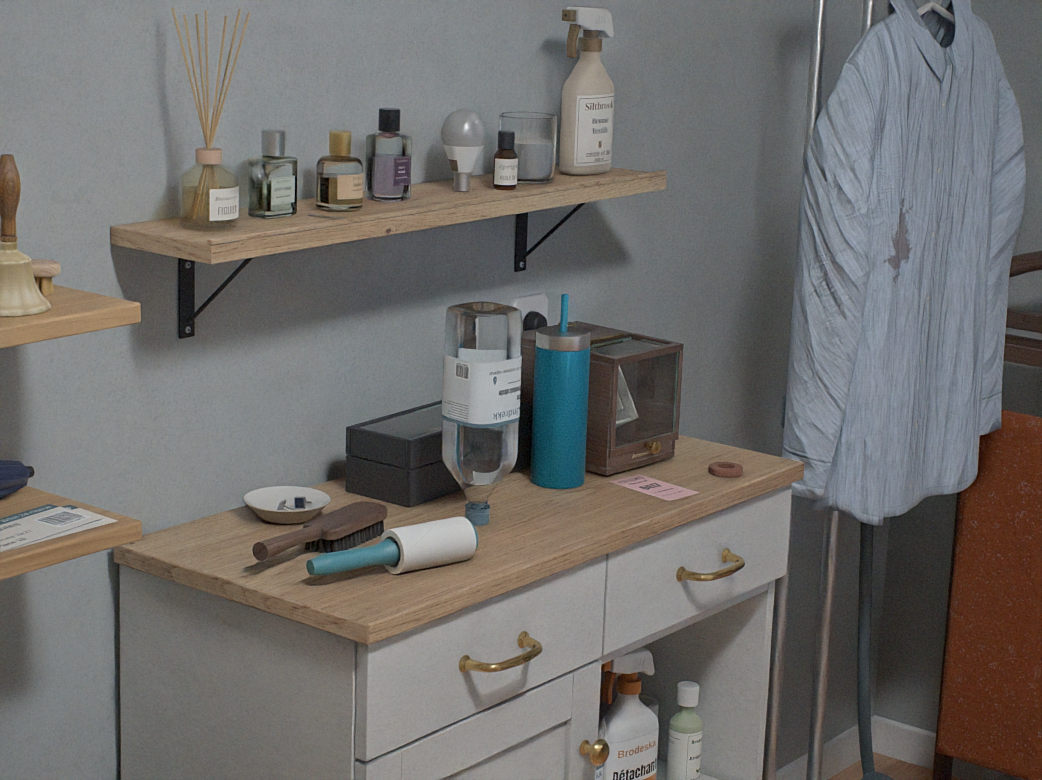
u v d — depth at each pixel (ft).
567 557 8.541
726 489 9.464
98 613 8.484
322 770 7.941
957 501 12.662
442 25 9.521
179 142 8.394
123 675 8.561
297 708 7.970
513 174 9.433
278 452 9.152
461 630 8.127
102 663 8.547
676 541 9.243
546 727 8.697
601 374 9.487
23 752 8.296
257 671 8.072
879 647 14.057
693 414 11.744
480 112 9.836
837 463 10.258
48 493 7.908
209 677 8.245
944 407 11.035
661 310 11.314
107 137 8.100
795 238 12.291
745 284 11.942
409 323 9.694
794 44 11.917
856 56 9.857
